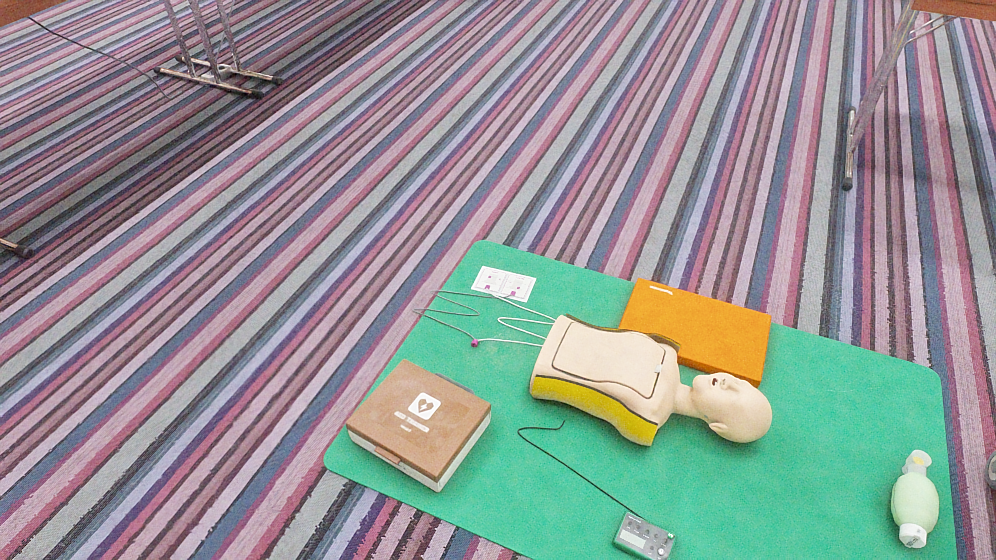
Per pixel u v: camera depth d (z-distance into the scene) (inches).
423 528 54.75
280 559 52.80
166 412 63.28
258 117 105.65
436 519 55.34
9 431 61.65
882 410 63.41
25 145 99.19
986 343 70.13
